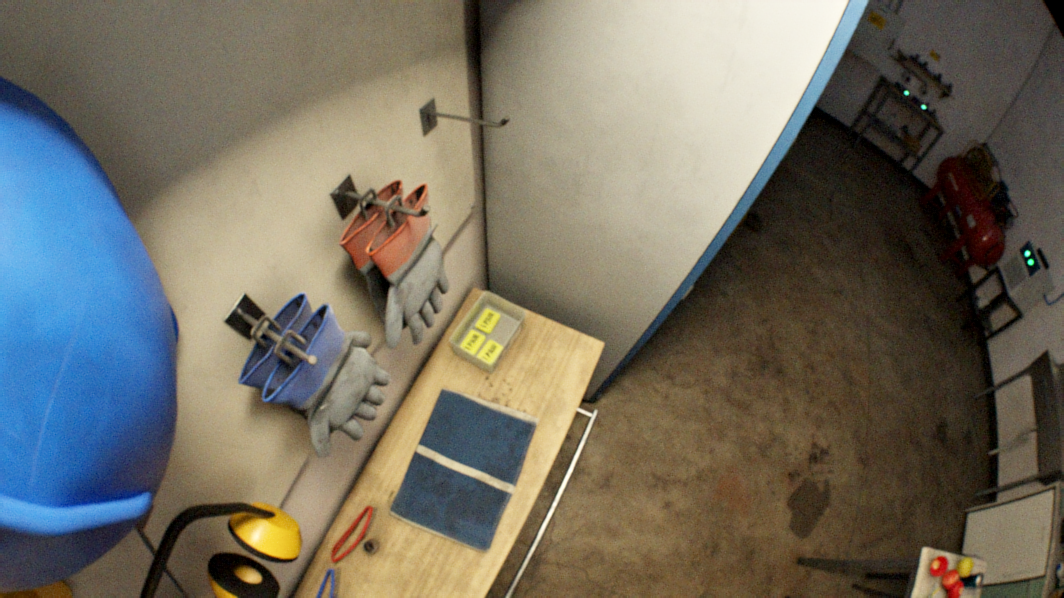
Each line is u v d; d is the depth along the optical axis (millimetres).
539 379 835
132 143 136
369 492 706
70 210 63
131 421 90
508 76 476
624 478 1384
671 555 1225
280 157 260
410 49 332
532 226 744
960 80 1394
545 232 741
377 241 351
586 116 481
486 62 468
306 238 334
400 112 376
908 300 1844
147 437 101
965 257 2025
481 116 600
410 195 368
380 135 366
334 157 320
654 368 1608
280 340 263
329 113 285
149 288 113
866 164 2665
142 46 108
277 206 281
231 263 257
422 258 418
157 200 171
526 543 1265
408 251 384
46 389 51
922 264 2043
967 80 1316
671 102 403
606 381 1221
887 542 1100
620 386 1568
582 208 640
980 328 1686
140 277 105
